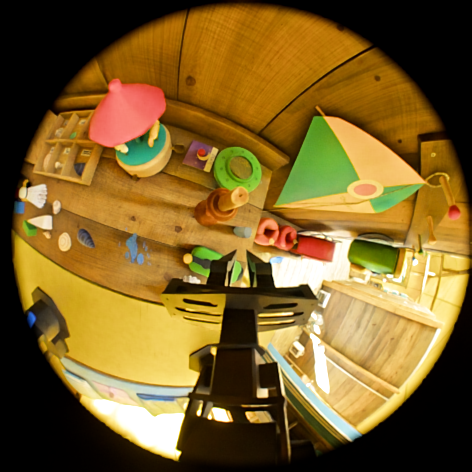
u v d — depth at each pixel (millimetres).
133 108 65
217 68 86
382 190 167
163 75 85
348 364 868
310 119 144
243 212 304
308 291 104
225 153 189
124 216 193
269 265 131
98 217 163
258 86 113
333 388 783
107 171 159
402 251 287
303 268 1540
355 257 516
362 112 80
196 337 292
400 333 489
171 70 79
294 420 328
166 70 76
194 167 241
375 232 451
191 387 600
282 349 1676
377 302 937
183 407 494
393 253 329
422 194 91
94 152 118
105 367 140
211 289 106
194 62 72
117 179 175
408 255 2766
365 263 461
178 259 251
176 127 210
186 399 508
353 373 718
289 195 385
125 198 190
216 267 128
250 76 97
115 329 188
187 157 228
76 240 136
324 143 160
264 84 107
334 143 148
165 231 235
